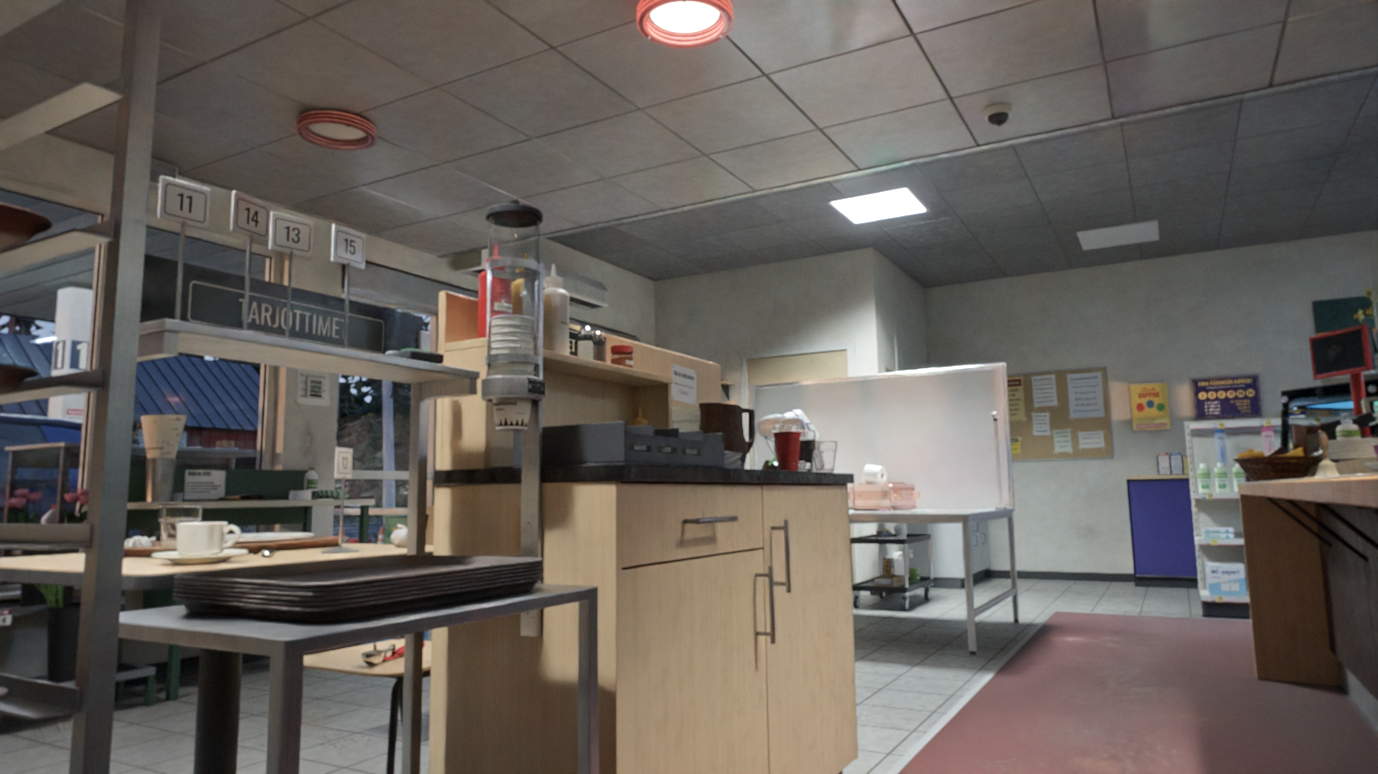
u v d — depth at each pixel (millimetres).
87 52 3198
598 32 3139
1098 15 3060
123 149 812
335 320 1460
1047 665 4144
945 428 5901
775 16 3036
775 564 2030
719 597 1774
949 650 4578
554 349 1886
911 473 5987
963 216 6637
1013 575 5549
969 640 4449
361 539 4623
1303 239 7387
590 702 1350
